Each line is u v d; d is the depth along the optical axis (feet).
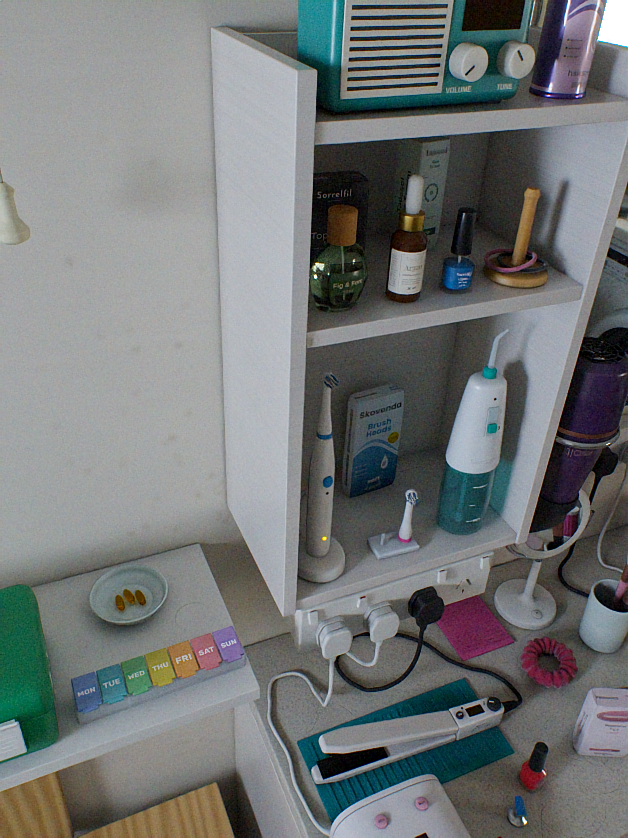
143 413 2.768
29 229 2.040
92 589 2.903
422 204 2.467
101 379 2.622
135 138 2.236
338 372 3.004
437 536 2.995
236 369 2.611
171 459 2.936
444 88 1.883
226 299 2.553
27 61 2.021
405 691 3.570
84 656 2.729
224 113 2.180
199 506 3.129
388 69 1.785
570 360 2.566
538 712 3.511
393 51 1.768
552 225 2.490
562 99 2.075
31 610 2.546
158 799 4.174
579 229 2.380
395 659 3.718
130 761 3.883
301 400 2.175
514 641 3.843
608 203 2.251
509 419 2.923
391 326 2.175
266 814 3.695
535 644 3.731
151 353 2.646
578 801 3.174
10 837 3.621
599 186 2.271
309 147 1.767
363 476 3.125
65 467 2.757
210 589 3.015
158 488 2.988
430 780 2.987
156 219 2.393
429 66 1.828
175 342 2.661
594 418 2.761
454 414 3.294
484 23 1.836
